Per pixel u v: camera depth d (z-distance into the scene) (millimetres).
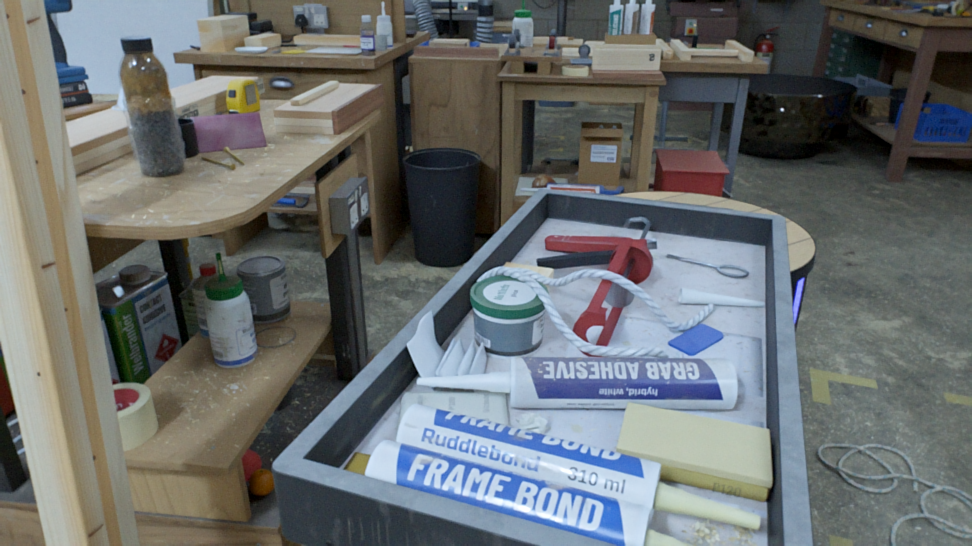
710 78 2855
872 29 4369
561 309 859
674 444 581
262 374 1407
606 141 2768
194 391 1348
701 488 572
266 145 1208
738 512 506
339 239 1474
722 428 601
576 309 860
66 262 838
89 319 879
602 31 6134
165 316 1587
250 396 1337
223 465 1156
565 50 2990
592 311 720
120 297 1466
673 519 540
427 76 2882
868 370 2161
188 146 1130
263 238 3131
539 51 2577
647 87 2413
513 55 2463
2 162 742
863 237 3186
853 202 3641
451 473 516
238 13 2829
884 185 3914
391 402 676
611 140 2764
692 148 4520
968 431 1888
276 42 2747
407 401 671
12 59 739
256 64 2536
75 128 1134
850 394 2041
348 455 605
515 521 477
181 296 1696
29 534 1349
